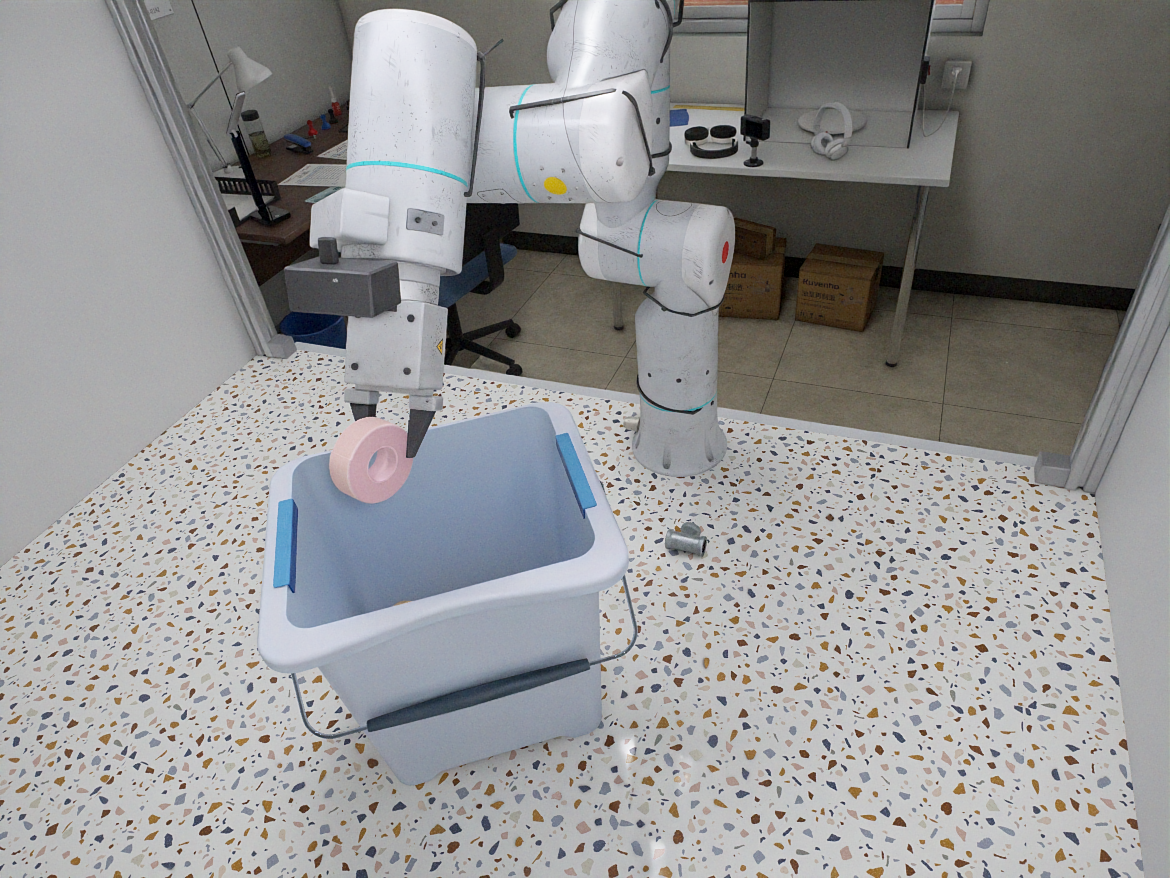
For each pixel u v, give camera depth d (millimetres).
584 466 800
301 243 3384
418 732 830
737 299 3286
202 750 969
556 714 884
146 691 1043
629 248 1066
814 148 2677
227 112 3108
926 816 832
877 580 1076
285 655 651
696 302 1088
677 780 886
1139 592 916
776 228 3452
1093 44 2633
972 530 1129
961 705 925
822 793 860
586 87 650
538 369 3179
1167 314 969
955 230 3174
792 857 813
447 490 926
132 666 1077
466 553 992
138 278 1392
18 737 1007
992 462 1232
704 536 1130
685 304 1085
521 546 1009
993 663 963
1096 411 1081
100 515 1326
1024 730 895
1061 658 960
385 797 901
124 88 1309
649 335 1140
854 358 3042
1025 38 2692
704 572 1114
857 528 1152
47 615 1163
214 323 1565
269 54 3250
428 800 894
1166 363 963
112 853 880
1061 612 1010
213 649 1087
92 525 1309
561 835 851
